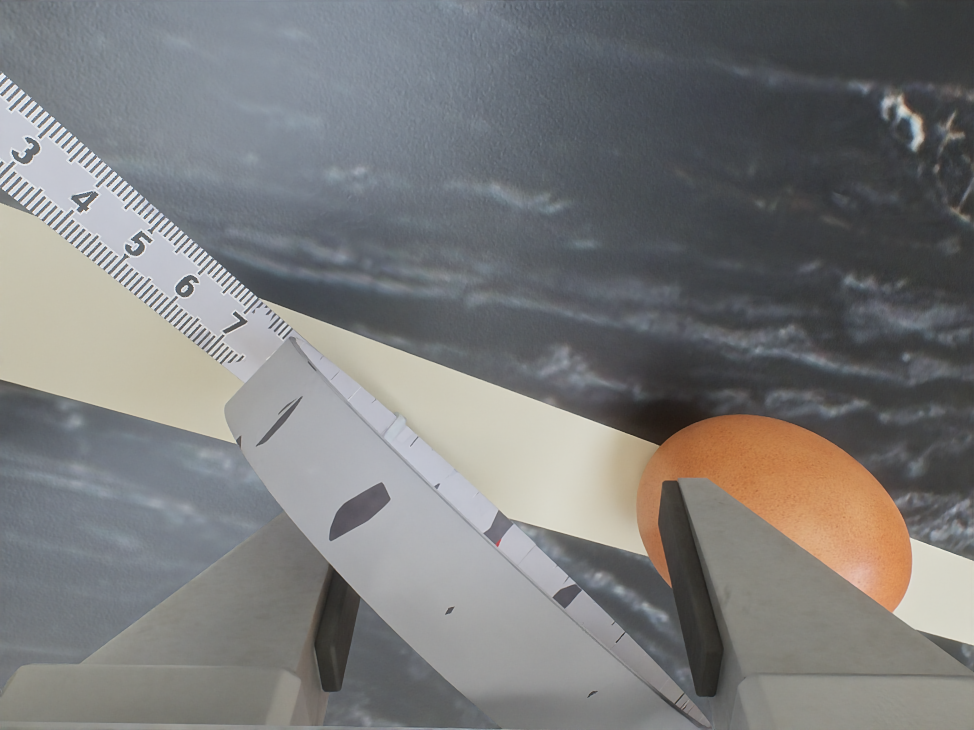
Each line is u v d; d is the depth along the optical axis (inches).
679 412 7.44
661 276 6.88
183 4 4.87
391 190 5.73
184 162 5.15
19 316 5.03
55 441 5.36
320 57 5.27
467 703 7.52
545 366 6.70
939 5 7.16
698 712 4.73
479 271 6.20
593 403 7.02
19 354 5.10
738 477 6.08
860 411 8.42
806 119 6.97
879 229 7.72
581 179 6.30
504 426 6.71
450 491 6.45
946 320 8.50
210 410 5.69
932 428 8.97
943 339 8.58
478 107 5.79
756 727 2.74
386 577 3.32
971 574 10.17
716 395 7.55
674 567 3.85
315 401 3.76
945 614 10.22
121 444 5.54
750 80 6.62
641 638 8.18
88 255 5.07
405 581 3.31
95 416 5.41
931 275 8.20
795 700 2.78
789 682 2.84
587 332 6.76
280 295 5.65
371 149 5.58
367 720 7.12
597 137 6.24
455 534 3.32
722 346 7.40
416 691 7.24
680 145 6.55
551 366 6.73
